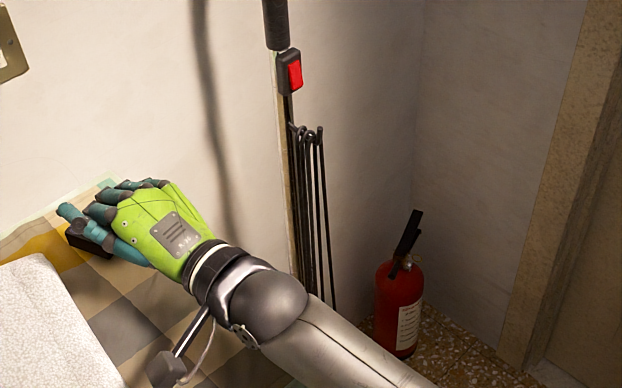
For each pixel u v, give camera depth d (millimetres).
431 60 1326
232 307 621
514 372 1635
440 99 1364
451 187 1480
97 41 804
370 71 1239
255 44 995
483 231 1480
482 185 1407
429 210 1578
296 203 1007
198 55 926
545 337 1560
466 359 1665
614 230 1298
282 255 1326
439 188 1511
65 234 795
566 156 1197
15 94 762
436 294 1738
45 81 780
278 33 806
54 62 777
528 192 1324
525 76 1186
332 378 576
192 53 917
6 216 830
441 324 1738
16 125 781
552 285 1414
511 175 1333
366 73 1233
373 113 1315
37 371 643
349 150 1317
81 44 791
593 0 1011
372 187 1453
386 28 1210
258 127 1089
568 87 1120
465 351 1680
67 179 869
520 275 1449
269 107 1085
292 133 918
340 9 1094
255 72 1023
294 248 1072
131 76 863
